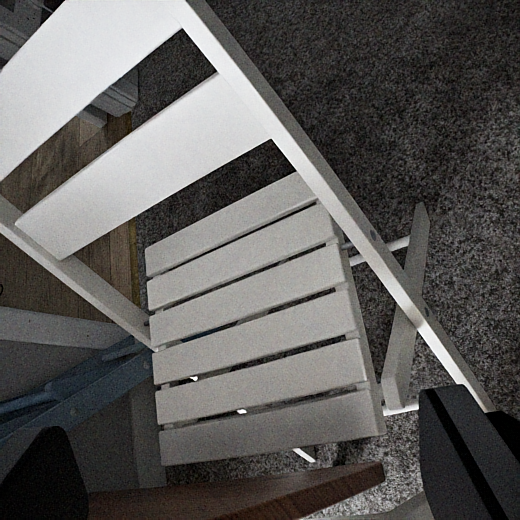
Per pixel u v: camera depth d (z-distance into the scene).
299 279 0.557
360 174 1.064
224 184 1.314
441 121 0.973
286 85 1.261
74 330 1.139
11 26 1.291
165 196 0.519
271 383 0.548
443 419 0.064
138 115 1.657
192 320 0.645
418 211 0.920
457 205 0.915
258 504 0.290
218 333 0.612
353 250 1.032
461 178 0.921
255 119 0.436
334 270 0.532
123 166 0.497
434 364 0.874
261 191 0.623
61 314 1.666
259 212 0.617
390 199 1.006
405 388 0.508
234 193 1.283
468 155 0.922
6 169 0.521
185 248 0.685
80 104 0.447
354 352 0.496
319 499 0.343
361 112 1.098
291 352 1.067
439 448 0.066
